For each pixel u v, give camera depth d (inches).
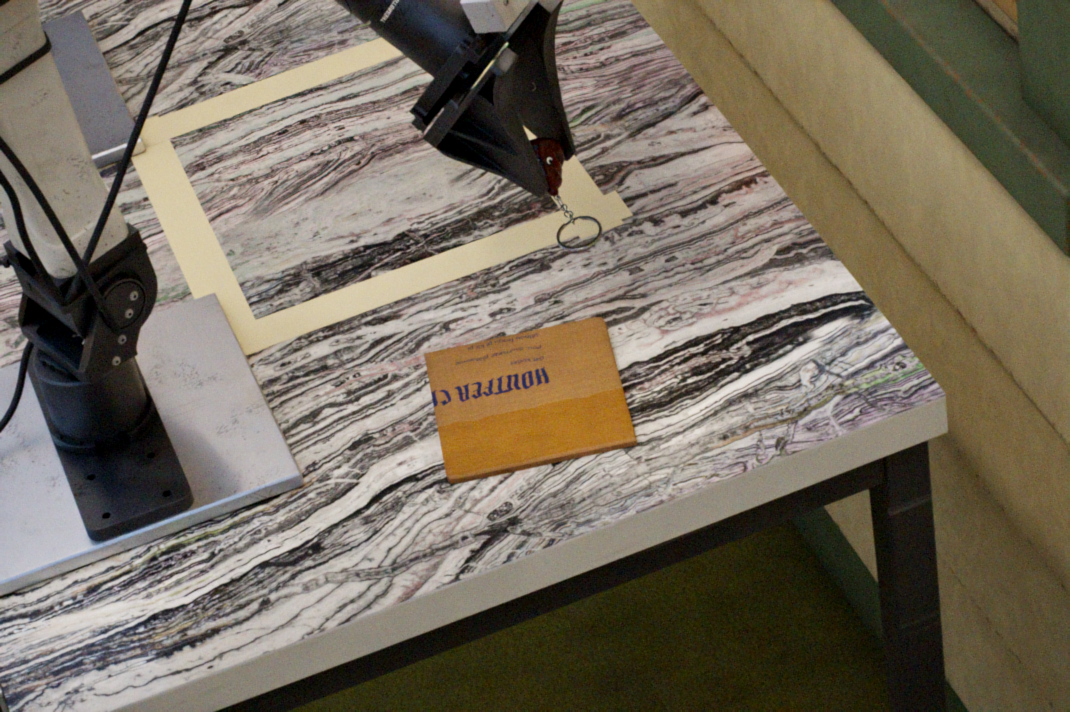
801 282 70.95
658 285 71.74
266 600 65.03
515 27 67.58
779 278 71.21
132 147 64.65
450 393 69.47
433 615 64.91
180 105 81.62
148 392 69.95
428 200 76.09
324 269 74.43
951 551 85.47
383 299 73.03
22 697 63.75
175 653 64.12
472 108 69.17
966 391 79.50
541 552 64.99
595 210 74.56
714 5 89.28
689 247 72.75
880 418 66.58
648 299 71.37
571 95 78.88
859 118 80.16
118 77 83.33
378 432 69.01
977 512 82.60
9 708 63.53
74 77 82.83
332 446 68.87
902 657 72.53
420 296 72.91
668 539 66.25
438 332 71.65
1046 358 72.26
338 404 70.07
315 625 64.14
